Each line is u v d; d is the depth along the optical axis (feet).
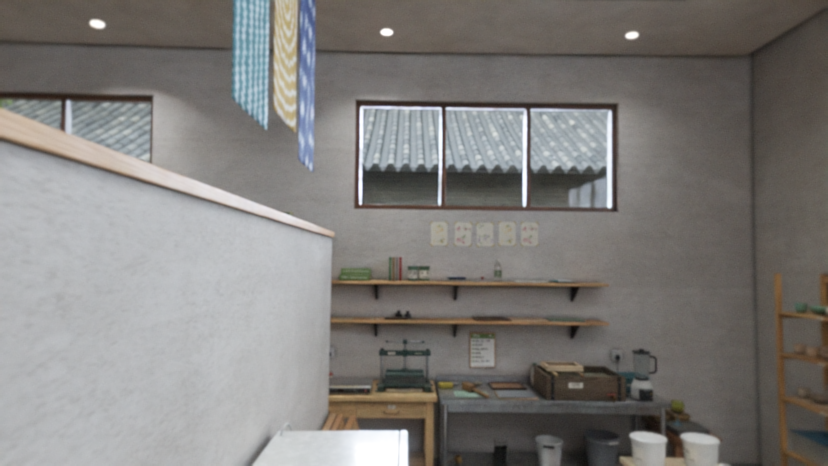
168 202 3.473
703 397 16.688
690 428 14.902
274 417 6.337
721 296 16.845
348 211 16.784
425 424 16.252
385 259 16.731
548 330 16.708
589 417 16.601
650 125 17.068
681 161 17.029
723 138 17.084
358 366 16.561
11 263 2.134
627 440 16.587
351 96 16.959
